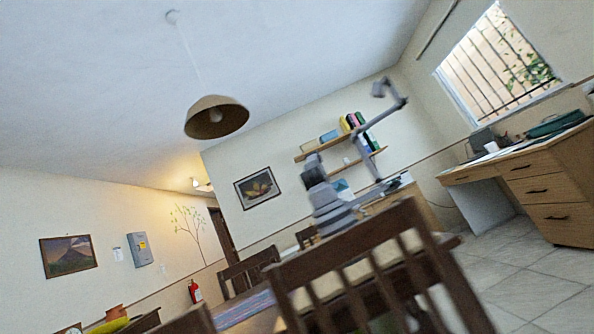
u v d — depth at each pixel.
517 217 2.458
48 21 1.130
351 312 0.668
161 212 3.447
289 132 3.158
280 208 2.923
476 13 2.000
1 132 1.552
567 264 1.465
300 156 2.833
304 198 2.948
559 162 1.388
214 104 1.065
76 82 1.472
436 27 2.393
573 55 1.554
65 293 1.820
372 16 2.187
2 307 1.462
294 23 1.837
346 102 3.250
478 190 2.581
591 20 1.410
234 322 0.877
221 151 3.108
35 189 1.950
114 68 1.501
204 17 1.464
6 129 1.548
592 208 1.324
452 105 2.729
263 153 3.094
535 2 1.617
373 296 0.677
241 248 2.818
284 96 2.794
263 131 3.166
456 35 2.266
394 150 3.079
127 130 2.090
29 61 1.249
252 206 2.914
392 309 0.556
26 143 1.723
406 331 0.551
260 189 2.972
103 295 2.092
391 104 3.234
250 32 1.726
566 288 1.294
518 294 1.419
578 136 1.423
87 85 1.524
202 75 1.897
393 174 3.004
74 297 1.866
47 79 1.375
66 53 1.295
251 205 2.926
